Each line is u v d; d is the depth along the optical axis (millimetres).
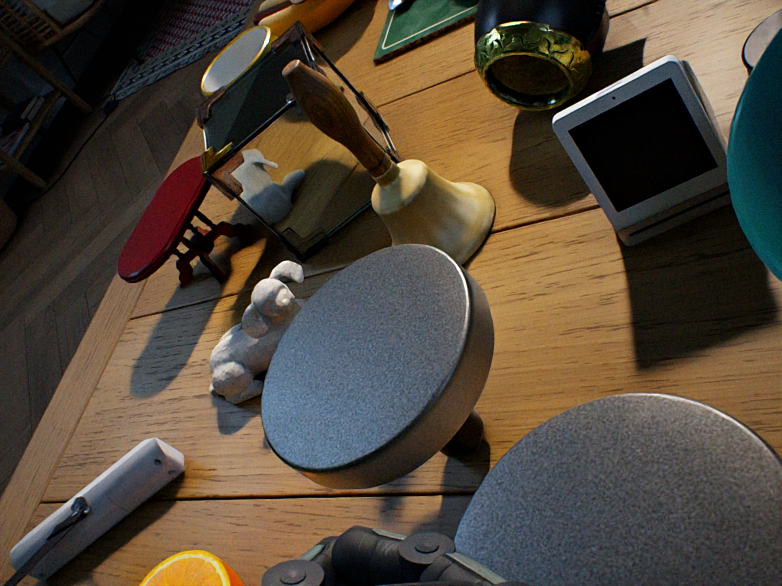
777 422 370
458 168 622
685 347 420
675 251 458
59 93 3910
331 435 386
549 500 298
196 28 3755
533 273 513
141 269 694
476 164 611
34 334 2906
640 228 470
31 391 2662
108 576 595
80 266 3007
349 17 898
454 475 461
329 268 649
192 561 482
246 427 598
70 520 591
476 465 456
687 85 421
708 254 444
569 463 302
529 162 576
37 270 3243
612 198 462
